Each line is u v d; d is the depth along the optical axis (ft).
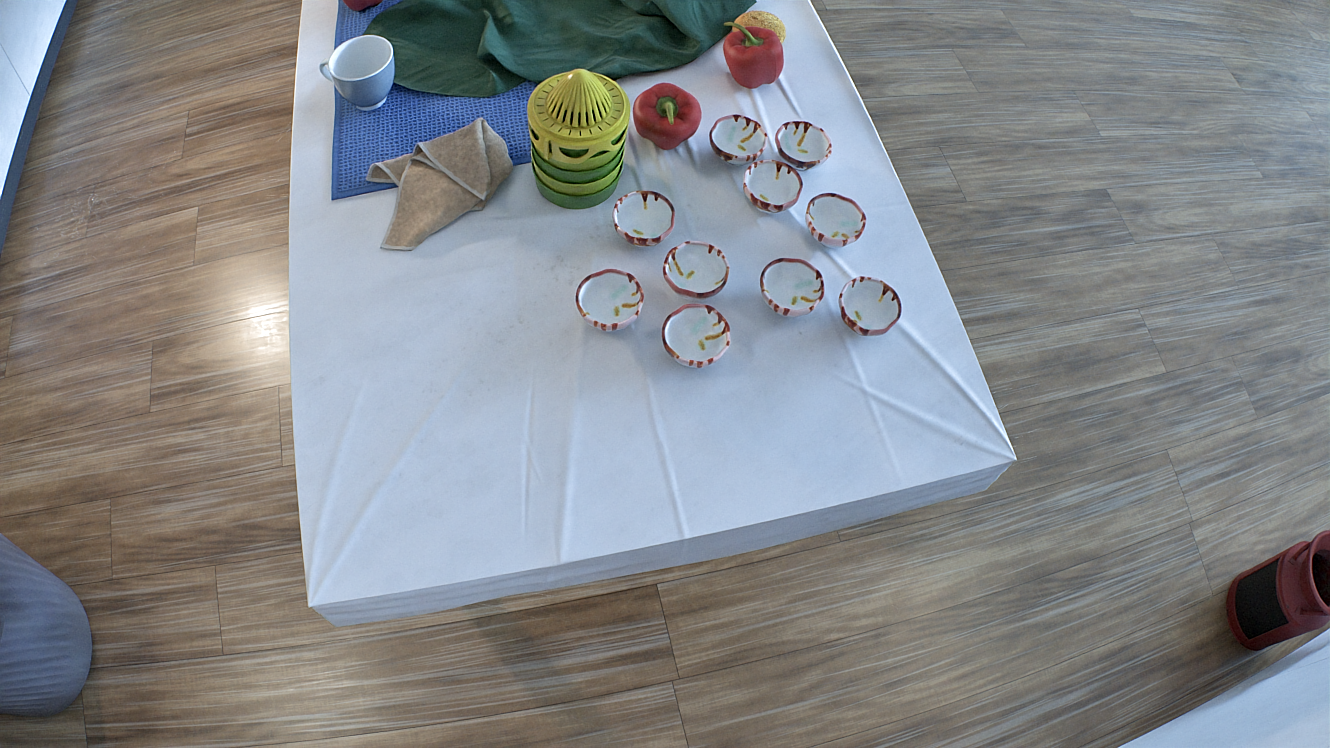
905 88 7.293
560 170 3.157
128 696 4.649
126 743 4.508
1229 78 8.065
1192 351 6.310
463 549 2.784
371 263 3.235
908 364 3.184
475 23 3.834
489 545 2.797
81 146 6.583
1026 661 5.165
